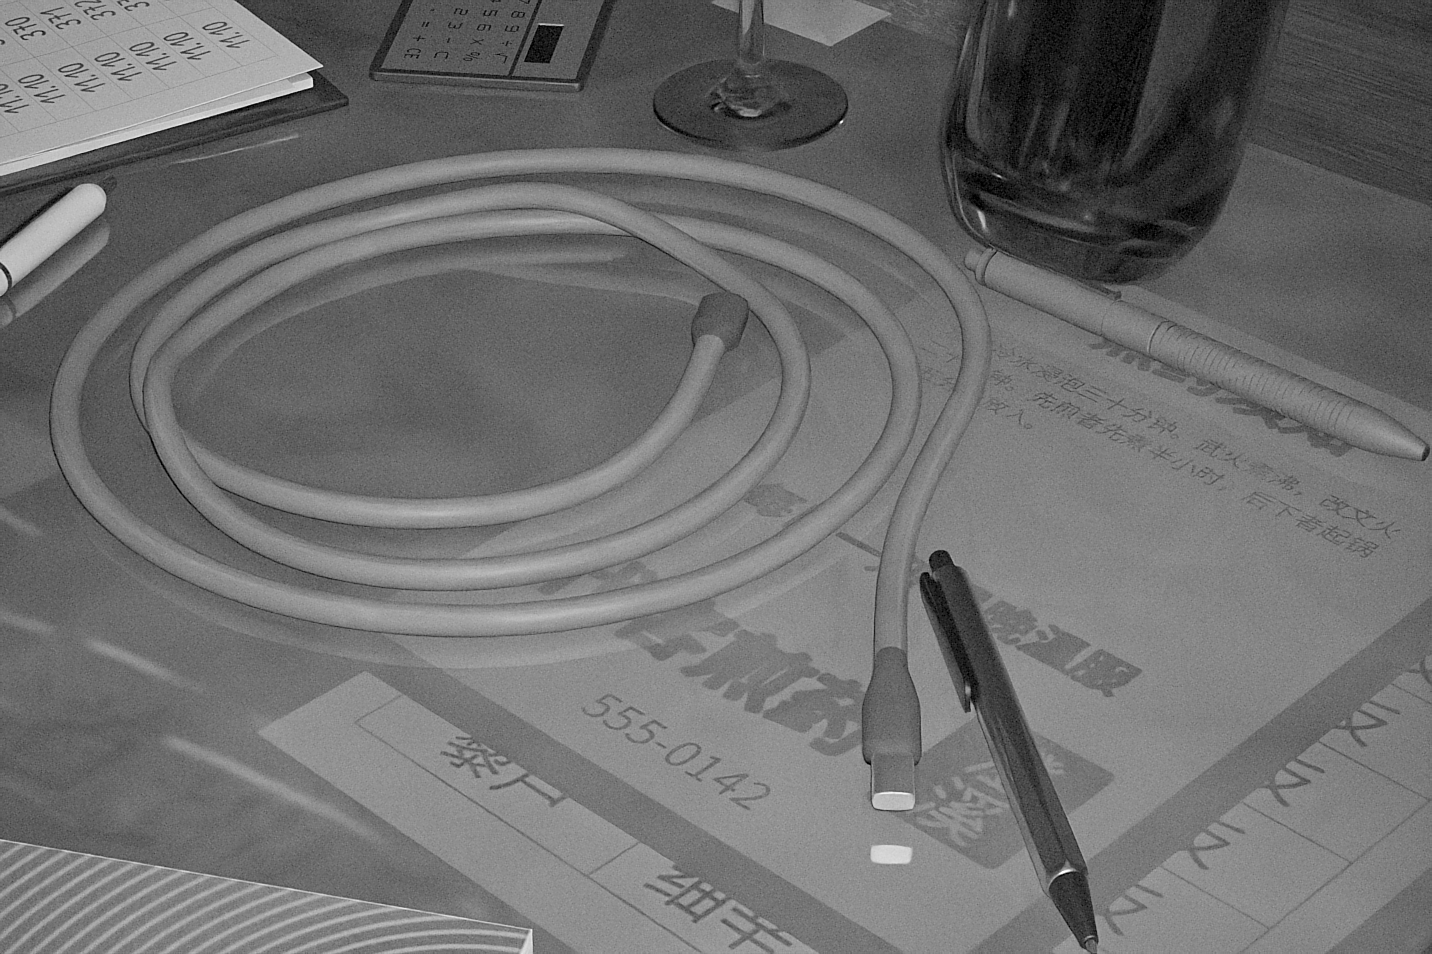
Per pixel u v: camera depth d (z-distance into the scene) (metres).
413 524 0.763
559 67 0.969
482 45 0.981
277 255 0.869
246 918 0.628
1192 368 0.821
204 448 0.783
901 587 0.735
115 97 0.941
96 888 0.636
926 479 0.773
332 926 0.627
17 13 0.989
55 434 0.790
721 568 0.742
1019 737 0.685
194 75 0.952
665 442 0.790
